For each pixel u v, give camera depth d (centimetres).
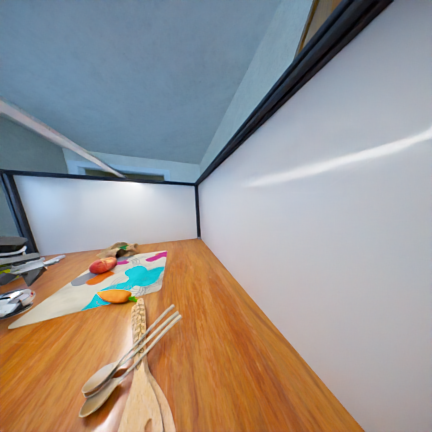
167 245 89.2
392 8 10.7
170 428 14.9
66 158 191.8
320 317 18.6
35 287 42.9
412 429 11.6
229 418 15.9
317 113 16.7
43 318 30.5
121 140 169.4
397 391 12.3
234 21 62.0
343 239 15.2
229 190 44.7
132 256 69.2
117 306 34.2
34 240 69.6
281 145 22.4
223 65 81.1
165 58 77.0
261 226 29.7
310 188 18.3
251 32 65.9
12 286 43.6
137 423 15.0
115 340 25.4
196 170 268.8
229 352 23.1
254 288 34.8
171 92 99.7
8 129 128.2
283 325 25.7
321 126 16.4
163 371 20.5
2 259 33.8
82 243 78.4
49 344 24.8
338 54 14.2
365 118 12.7
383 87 11.5
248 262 36.7
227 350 23.4
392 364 12.4
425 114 9.7
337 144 15.0
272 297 28.2
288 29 53.6
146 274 50.2
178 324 28.7
